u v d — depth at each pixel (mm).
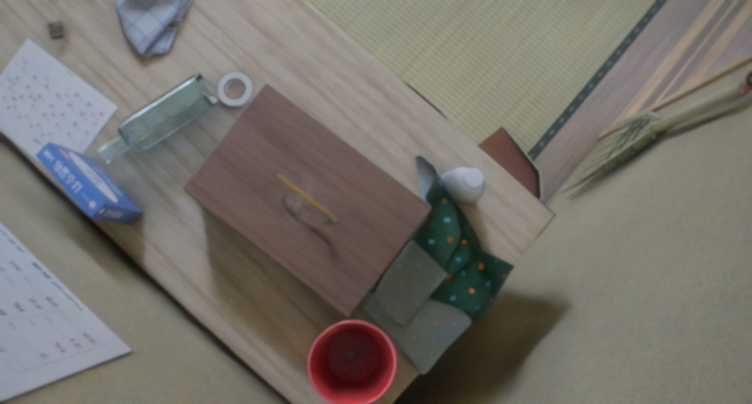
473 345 1348
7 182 801
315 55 949
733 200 752
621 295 853
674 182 999
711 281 656
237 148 850
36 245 697
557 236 1433
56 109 941
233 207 845
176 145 939
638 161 1294
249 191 846
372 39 1890
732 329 554
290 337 921
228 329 921
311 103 944
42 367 474
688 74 1885
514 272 1539
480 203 934
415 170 937
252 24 952
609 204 1249
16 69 945
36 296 575
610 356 741
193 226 931
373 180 848
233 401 768
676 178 1005
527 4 1899
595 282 985
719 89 1144
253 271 927
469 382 1165
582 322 906
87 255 815
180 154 938
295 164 849
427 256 909
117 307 737
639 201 1091
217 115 942
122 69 947
